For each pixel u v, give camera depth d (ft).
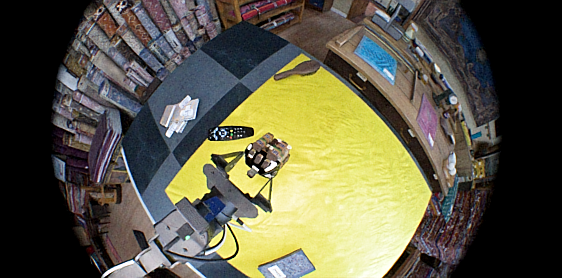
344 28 5.970
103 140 1.746
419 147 1.690
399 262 2.272
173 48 3.222
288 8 4.374
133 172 1.517
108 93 1.609
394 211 1.419
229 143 1.708
